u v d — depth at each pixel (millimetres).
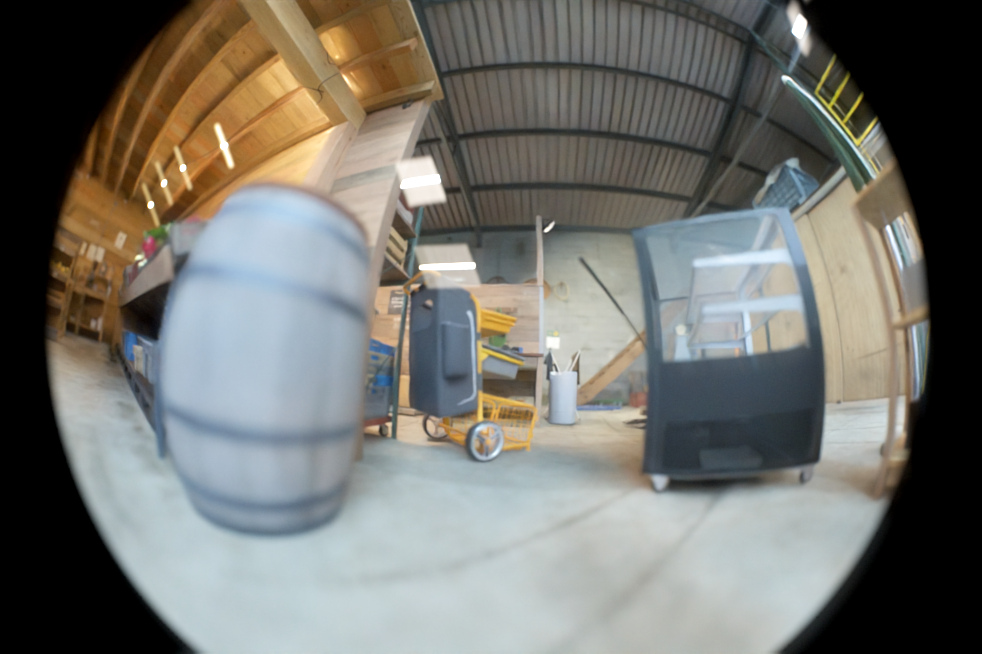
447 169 5616
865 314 777
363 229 774
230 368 371
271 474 398
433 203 6626
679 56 2119
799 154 2359
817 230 1465
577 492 962
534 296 3814
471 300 1671
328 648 133
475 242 7337
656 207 5687
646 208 5797
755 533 320
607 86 3211
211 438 320
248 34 577
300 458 465
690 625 150
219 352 360
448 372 1442
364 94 1694
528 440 1773
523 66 3040
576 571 431
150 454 334
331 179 1555
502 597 354
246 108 1366
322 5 659
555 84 3405
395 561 448
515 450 1760
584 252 6772
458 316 1586
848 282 1041
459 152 4697
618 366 5114
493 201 6408
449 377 1460
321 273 566
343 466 618
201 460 298
